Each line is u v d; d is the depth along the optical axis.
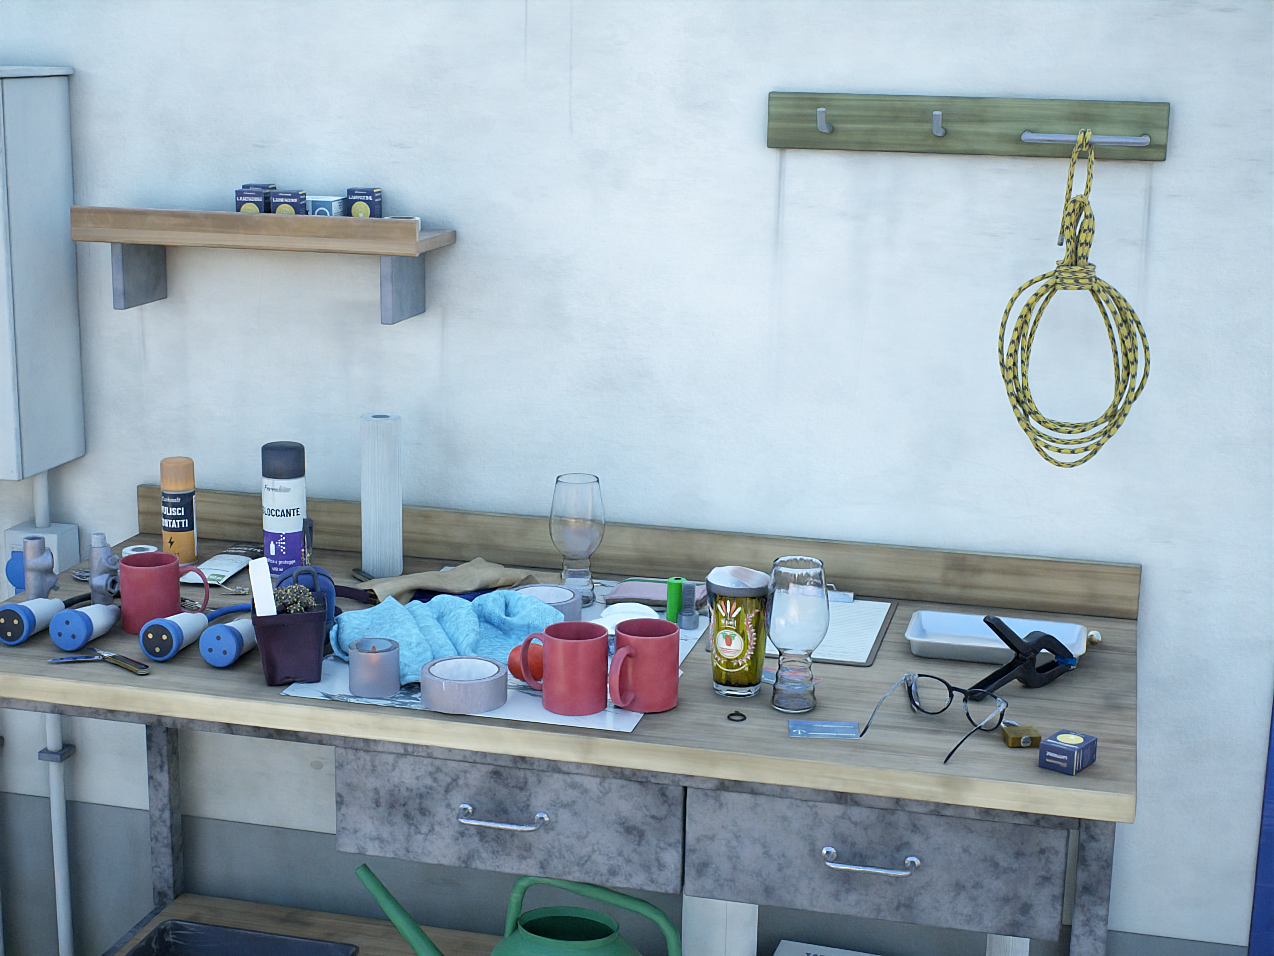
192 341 3.102
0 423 2.987
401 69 2.918
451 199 2.943
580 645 2.345
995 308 2.775
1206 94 2.641
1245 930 2.879
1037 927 2.271
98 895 3.374
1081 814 2.176
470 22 2.876
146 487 3.157
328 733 2.394
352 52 2.932
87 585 2.880
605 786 2.370
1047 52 2.681
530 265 2.934
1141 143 2.585
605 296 2.915
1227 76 2.629
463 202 2.939
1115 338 2.742
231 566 2.949
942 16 2.706
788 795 2.298
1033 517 2.826
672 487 2.954
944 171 2.751
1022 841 2.253
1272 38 2.605
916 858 2.287
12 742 3.354
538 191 2.906
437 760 2.420
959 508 2.850
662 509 2.965
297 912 3.226
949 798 2.211
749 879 2.349
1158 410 2.748
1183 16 2.627
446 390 3.011
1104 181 2.699
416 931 2.775
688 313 2.889
